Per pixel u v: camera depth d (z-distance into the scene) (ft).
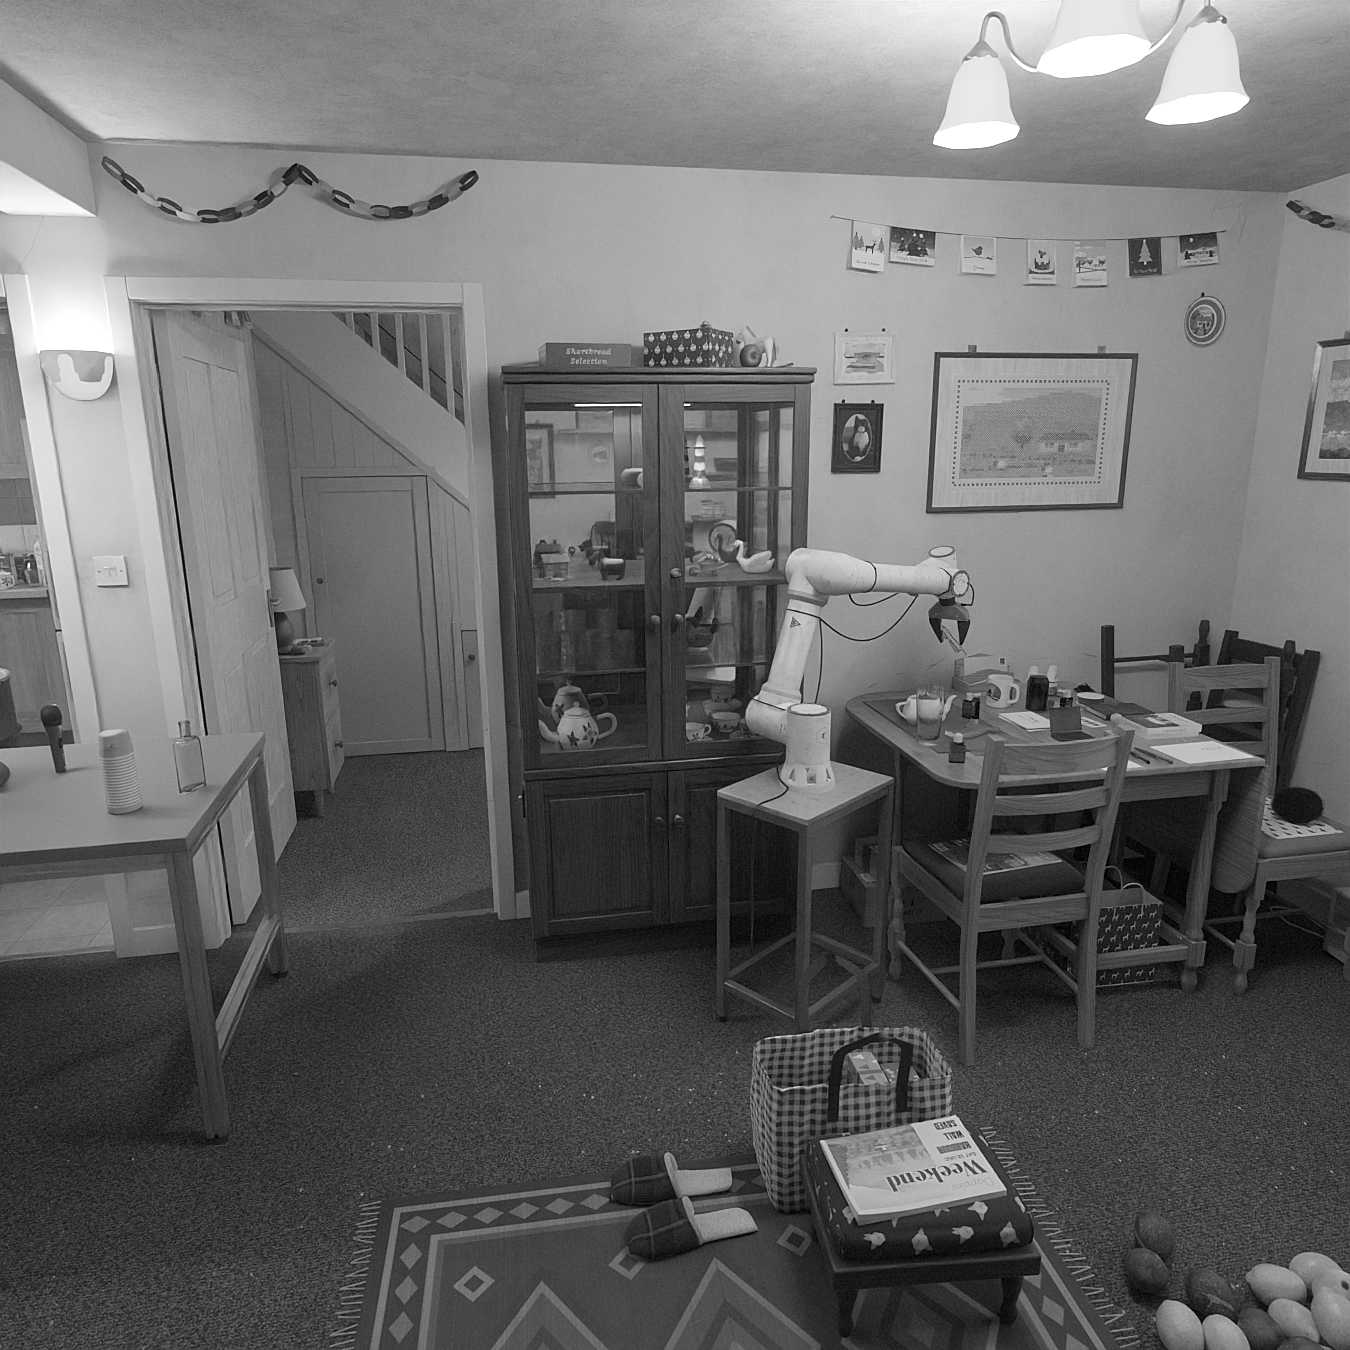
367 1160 7.004
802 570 8.295
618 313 9.300
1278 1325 5.388
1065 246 9.972
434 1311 5.755
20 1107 7.613
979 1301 5.780
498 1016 8.758
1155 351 10.435
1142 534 10.934
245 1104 7.618
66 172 7.727
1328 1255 6.097
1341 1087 7.672
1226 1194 6.598
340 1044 8.372
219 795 7.403
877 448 10.054
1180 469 10.829
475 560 9.748
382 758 16.089
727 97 7.278
